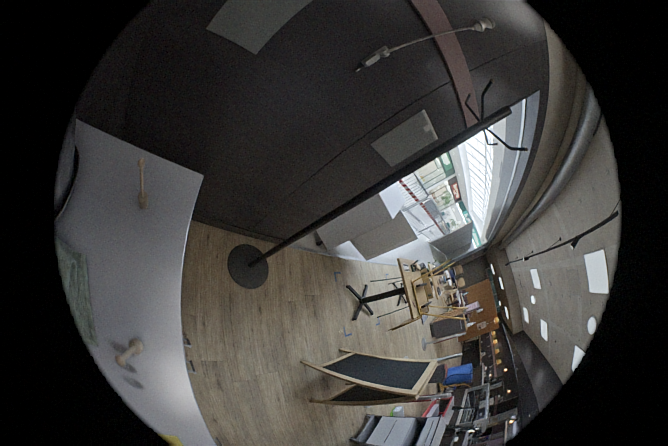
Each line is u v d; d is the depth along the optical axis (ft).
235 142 2.113
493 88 1.578
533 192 5.700
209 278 3.126
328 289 5.798
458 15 0.727
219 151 2.152
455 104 1.978
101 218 0.290
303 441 1.788
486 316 16.230
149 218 0.571
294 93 1.732
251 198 3.227
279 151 2.448
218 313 2.888
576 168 1.635
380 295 6.081
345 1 0.810
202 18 0.547
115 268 0.312
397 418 2.837
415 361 3.157
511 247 14.263
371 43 1.277
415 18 0.934
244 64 1.251
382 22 1.035
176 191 0.761
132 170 0.513
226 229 3.955
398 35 1.167
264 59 1.274
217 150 2.125
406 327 8.538
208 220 3.481
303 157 2.641
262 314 3.694
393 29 1.104
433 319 12.526
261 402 2.182
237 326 3.057
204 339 2.310
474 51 1.131
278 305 4.162
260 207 3.527
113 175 0.385
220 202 3.119
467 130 1.458
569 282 2.795
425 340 9.555
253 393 2.240
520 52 0.751
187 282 2.662
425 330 10.422
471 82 1.546
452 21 0.839
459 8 0.623
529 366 4.104
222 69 1.201
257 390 2.359
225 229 3.947
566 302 2.727
